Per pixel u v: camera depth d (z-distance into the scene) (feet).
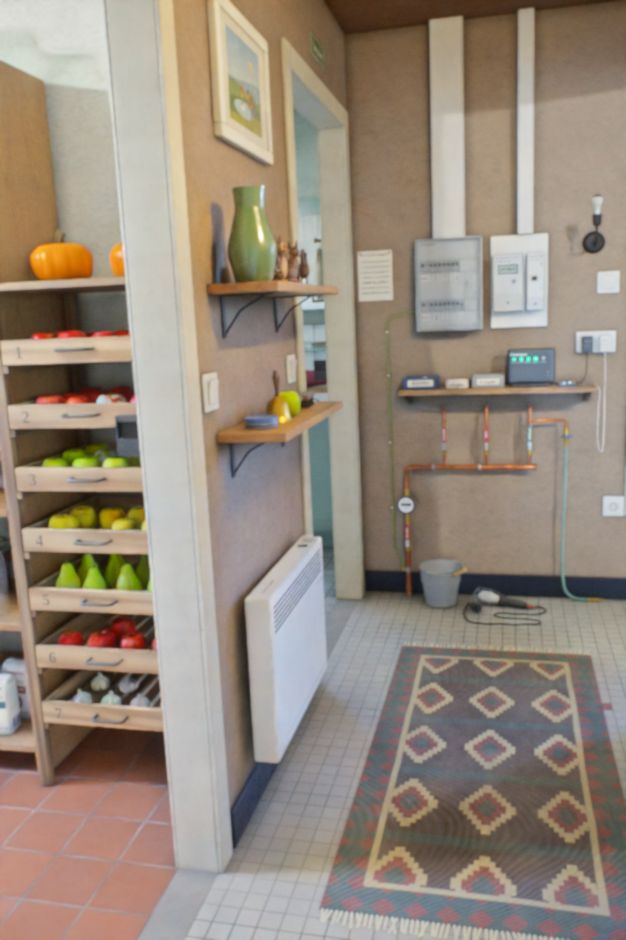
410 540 12.069
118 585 7.234
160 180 5.375
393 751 7.922
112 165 7.795
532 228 10.931
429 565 12.095
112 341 6.608
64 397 7.382
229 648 6.564
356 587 12.188
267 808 7.122
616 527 11.561
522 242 11.055
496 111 10.876
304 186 15.169
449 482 11.971
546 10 10.516
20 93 7.360
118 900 6.069
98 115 7.732
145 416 5.721
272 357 7.751
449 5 10.219
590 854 6.322
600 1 10.310
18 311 7.330
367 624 11.210
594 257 10.950
